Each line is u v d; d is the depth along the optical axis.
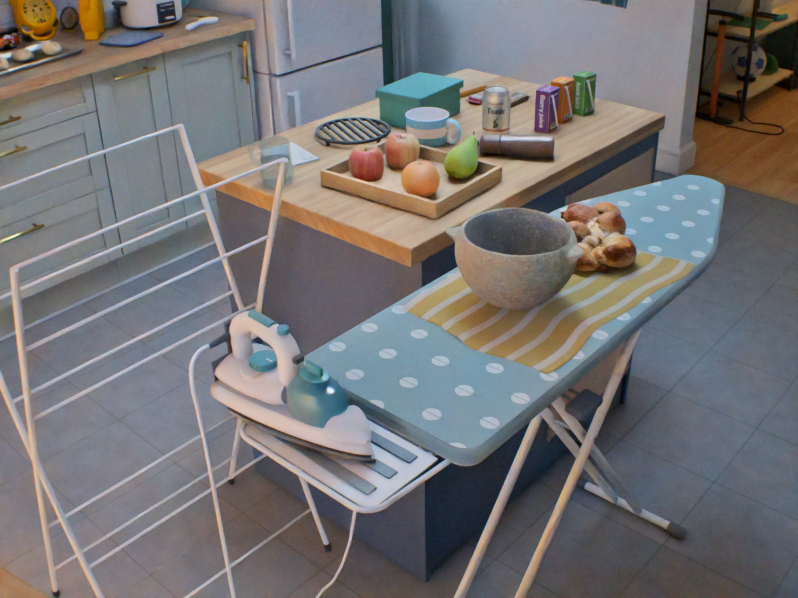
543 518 2.251
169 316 3.158
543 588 2.046
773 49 5.634
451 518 2.057
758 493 2.297
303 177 1.895
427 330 1.414
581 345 1.364
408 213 1.724
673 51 3.980
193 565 2.124
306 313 1.951
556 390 1.278
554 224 1.474
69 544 2.179
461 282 1.546
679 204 1.818
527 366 1.322
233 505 2.312
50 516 2.267
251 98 3.475
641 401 2.672
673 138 4.166
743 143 4.612
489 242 1.515
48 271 3.032
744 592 2.001
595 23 4.196
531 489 2.348
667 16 3.927
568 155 1.983
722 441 2.493
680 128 4.118
